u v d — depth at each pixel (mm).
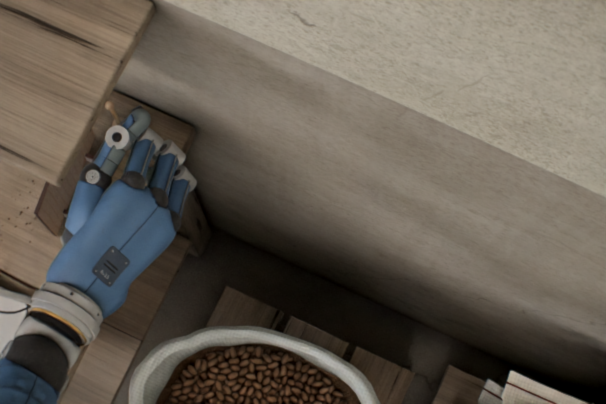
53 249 1400
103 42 1033
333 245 1793
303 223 1735
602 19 682
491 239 1310
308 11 898
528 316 1626
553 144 926
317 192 1492
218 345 1543
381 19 846
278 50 1022
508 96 874
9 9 1041
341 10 865
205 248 2175
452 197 1219
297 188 1524
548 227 1158
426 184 1218
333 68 1001
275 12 933
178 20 1070
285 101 1165
